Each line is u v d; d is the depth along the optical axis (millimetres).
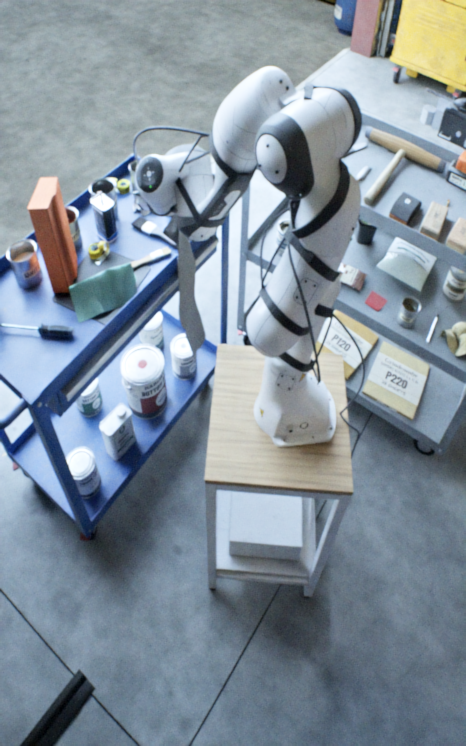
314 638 1656
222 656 1617
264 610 1705
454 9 3390
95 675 1568
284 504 1654
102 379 2060
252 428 1292
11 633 1624
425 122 2800
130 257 1530
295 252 907
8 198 2973
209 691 1556
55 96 3724
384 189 1638
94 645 1620
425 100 3877
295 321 977
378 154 1762
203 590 1737
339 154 819
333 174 809
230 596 1728
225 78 3933
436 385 2094
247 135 870
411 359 2152
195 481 1971
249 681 1576
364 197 1575
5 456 2000
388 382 2077
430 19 3530
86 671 1573
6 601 1683
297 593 1740
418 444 2044
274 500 1661
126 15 4717
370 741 1480
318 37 4510
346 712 1528
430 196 1629
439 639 1655
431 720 1512
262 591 1741
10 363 1290
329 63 4180
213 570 1605
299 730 1498
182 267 1487
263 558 1655
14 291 1438
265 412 1258
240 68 4050
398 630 1672
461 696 1551
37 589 1713
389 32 4319
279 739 1483
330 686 1572
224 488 1232
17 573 1740
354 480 1992
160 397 1919
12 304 1409
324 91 809
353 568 1793
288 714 1523
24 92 3768
